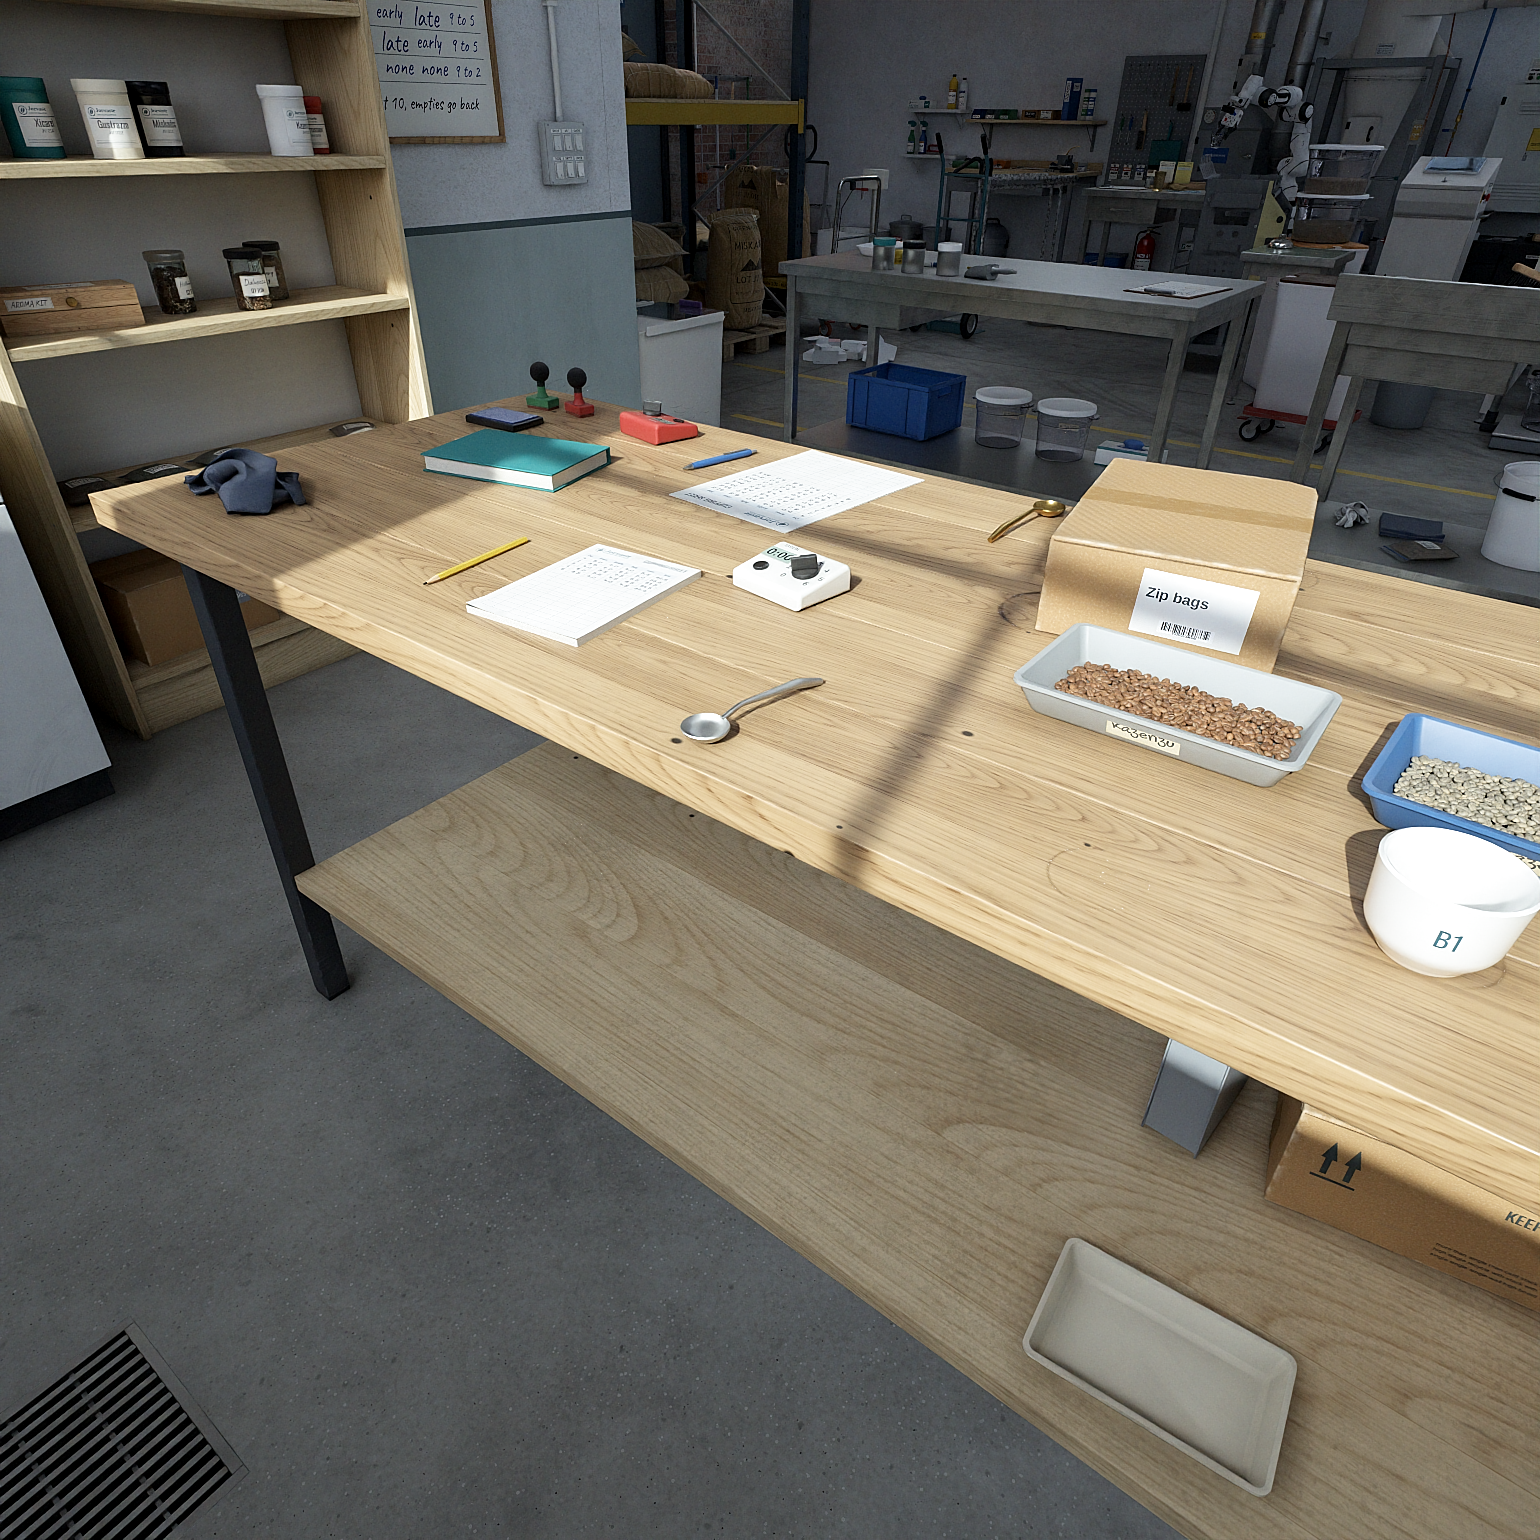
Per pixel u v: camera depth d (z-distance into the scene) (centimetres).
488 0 295.3
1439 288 274.0
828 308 391.8
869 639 100.5
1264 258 494.9
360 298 268.9
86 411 251.0
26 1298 137.8
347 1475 120.4
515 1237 145.5
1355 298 286.0
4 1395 127.6
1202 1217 117.8
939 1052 137.8
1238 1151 125.3
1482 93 733.5
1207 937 64.7
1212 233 593.6
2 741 209.0
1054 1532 116.4
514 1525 116.4
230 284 266.8
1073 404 398.1
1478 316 271.5
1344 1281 111.7
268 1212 148.5
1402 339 285.9
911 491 139.6
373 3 272.0
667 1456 122.3
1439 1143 54.7
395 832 177.9
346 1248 143.9
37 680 210.2
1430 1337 106.8
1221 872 70.3
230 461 131.8
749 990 147.0
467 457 141.9
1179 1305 106.3
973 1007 144.8
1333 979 61.7
